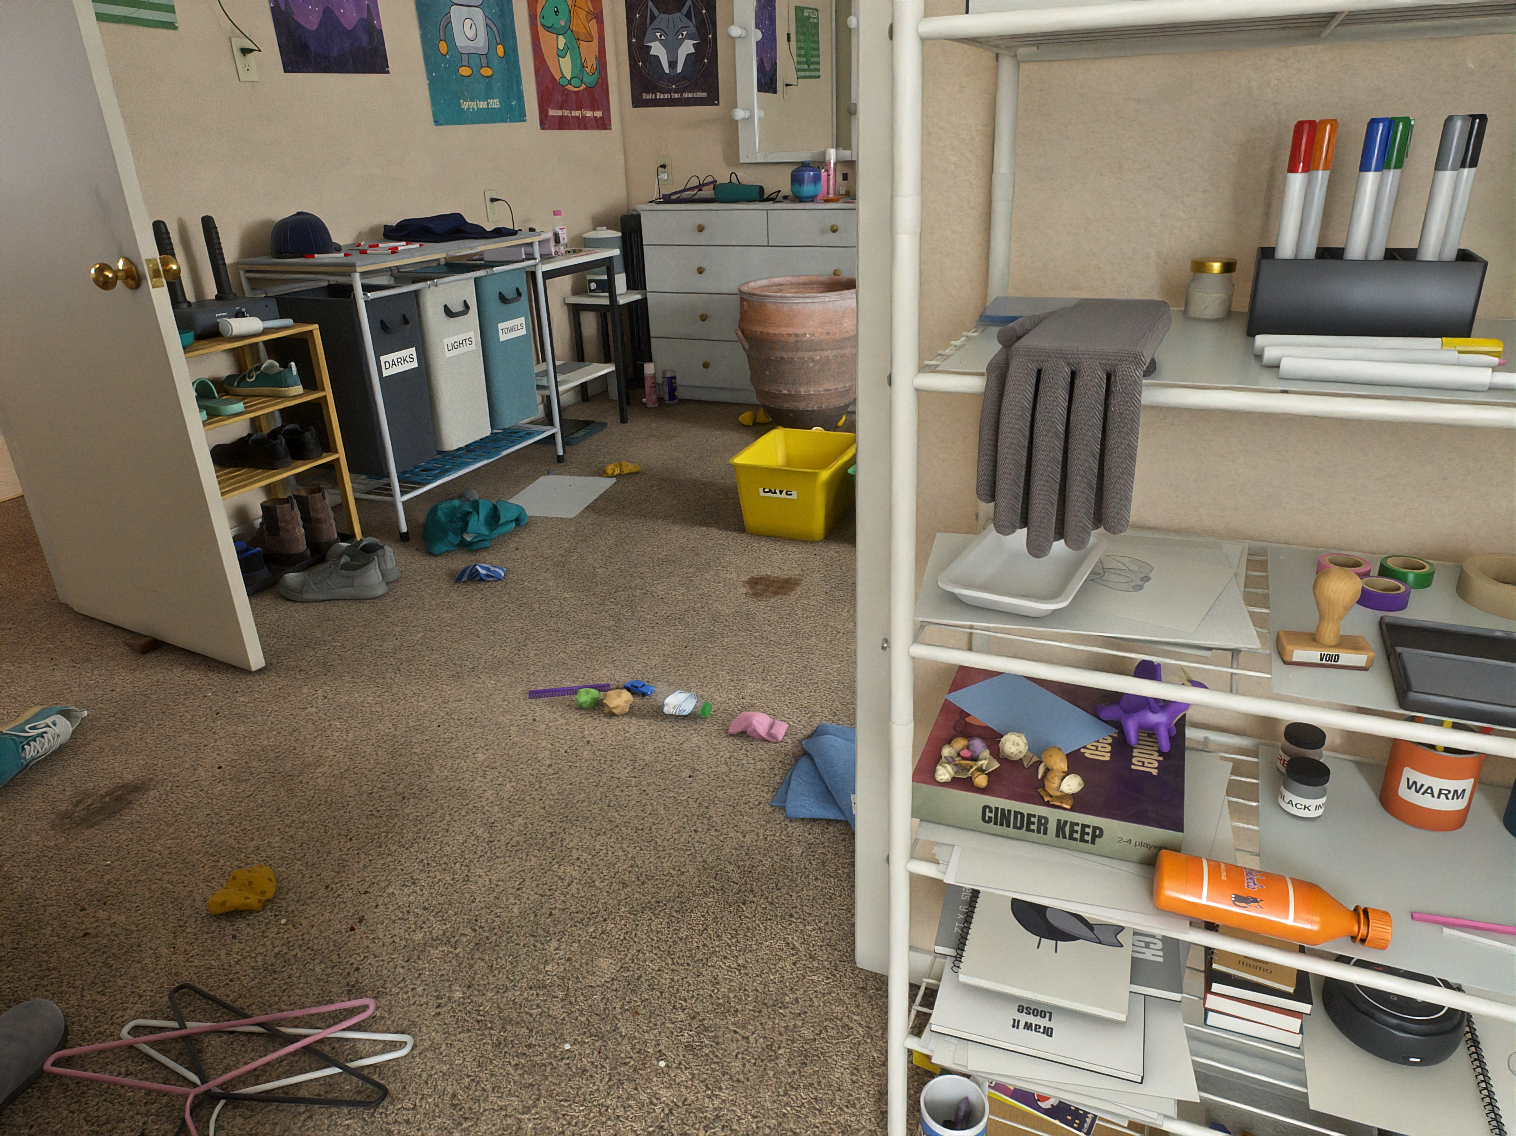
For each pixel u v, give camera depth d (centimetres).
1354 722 70.3
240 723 218.9
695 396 472.1
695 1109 128.5
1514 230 86.9
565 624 258.3
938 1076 125.2
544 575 287.8
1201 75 91.7
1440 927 82.3
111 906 166.9
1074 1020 100.7
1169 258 98.3
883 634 125.9
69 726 212.3
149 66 272.8
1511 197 86.1
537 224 433.1
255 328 274.9
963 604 87.1
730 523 321.2
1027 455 68.7
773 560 292.3
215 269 286.8
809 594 270.1
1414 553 99.5
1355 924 79.4
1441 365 63.0
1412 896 85.6
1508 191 86.0
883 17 99.3
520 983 148.7
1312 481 100.8
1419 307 74.8
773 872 169.2
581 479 366.9
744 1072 133.4
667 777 195.2
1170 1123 92.5
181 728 217.9
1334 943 81.1
